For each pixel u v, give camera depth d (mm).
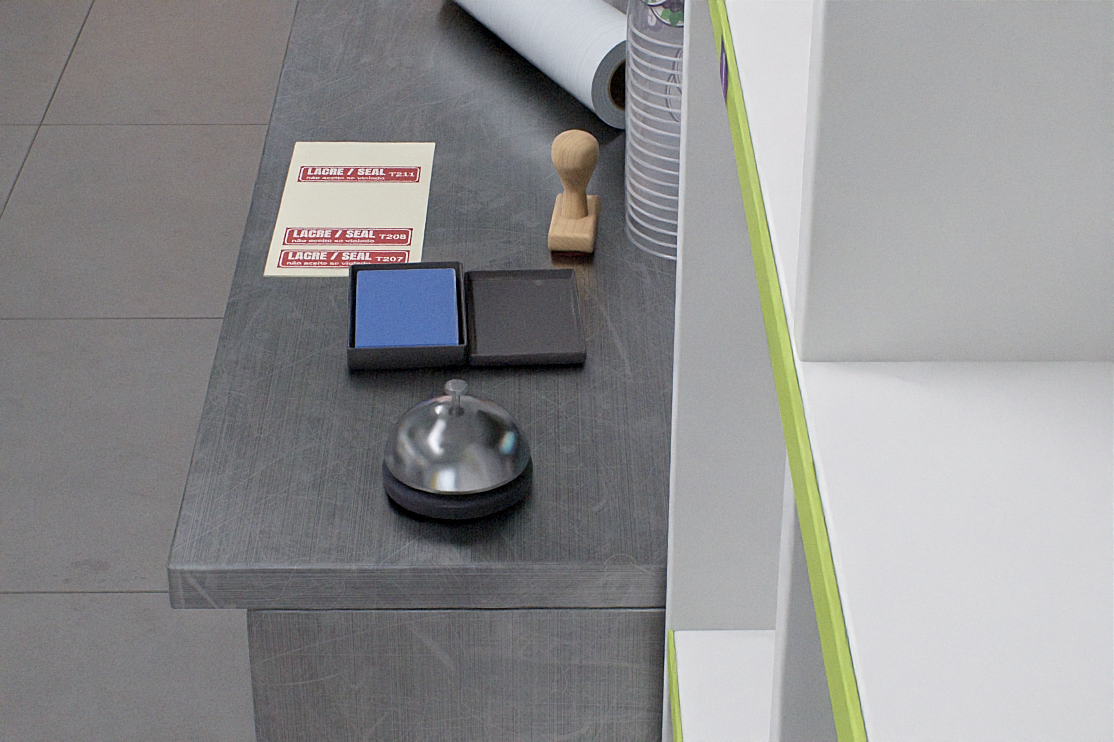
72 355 3242
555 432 1362
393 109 1755
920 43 588
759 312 1107
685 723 1133
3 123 3905
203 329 3305
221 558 1252
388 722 1300
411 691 1290
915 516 569
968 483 582
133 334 3293
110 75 4079
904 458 592
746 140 755
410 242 1564
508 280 1516
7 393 3154
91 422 3090
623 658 1280
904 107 596
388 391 1401
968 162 604
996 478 584
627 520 1283
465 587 1255
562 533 1272
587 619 1266
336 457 1338
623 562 1250
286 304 1494
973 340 630
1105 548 558
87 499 2932
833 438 600
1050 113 597
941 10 583
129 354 3244
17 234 3557
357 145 1697
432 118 1741
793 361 634
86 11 4334
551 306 1486
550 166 1670
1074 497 577
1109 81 593
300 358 1435
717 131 1060
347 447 1347
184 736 2535
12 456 3018
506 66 1825
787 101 782
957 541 560
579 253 1550
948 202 610
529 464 1308
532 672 1284
